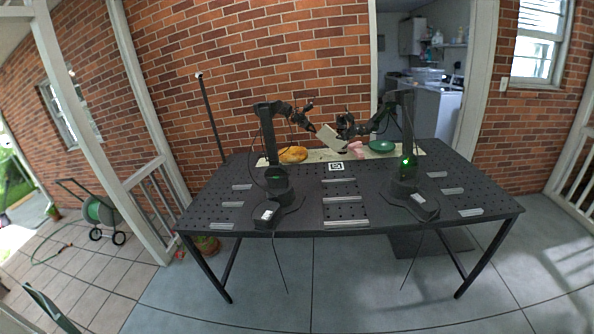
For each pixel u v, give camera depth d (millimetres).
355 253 1506
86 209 1822
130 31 1262
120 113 1659
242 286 1387
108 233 2078
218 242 1810
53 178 2403
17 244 1952
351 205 849
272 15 1165
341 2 1077
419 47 3464
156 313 1208
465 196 753
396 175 778
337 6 1093
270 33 1227
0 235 2188
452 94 2145
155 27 1244
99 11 1171
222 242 1811
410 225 691
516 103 1176
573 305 643
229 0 1131
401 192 759
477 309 905
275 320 1139
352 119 1027
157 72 1430
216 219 894
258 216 758
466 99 1402
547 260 959
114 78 1478
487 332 775
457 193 779
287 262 1535
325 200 876
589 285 668
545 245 1059
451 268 1197
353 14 1105
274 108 714
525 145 1325
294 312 1173
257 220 748
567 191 1372
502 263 1091
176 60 1371
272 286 1363
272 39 1247
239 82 1424
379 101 4826
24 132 1987
